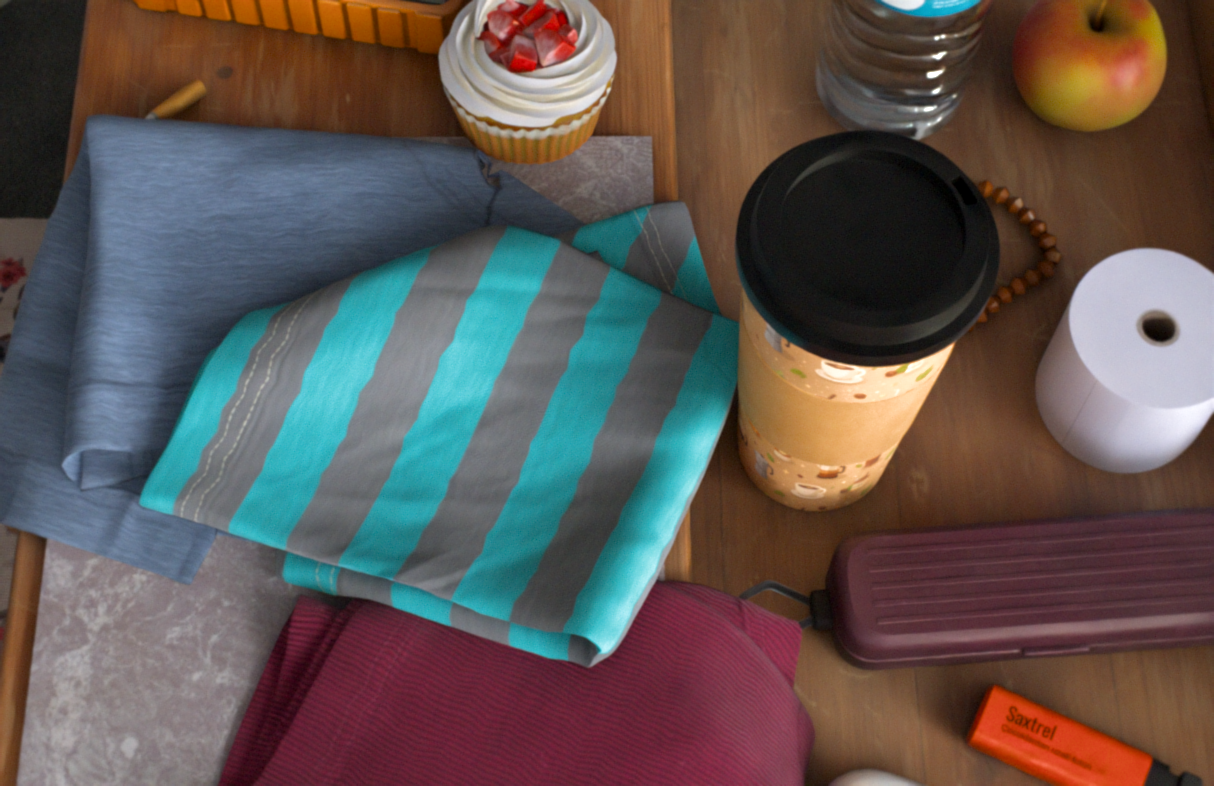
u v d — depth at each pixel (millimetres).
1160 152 800
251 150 731
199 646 660
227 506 668
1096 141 802
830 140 608
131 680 654
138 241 717
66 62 1788
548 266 712
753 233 597
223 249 721
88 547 673
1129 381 688
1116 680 697
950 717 691
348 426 683
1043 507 728
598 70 720
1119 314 700
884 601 678
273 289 713
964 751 685
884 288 593
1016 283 762
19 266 1182
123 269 708
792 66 818
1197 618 677
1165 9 833
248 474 676
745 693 653
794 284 584
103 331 694
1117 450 718
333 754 635
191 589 669
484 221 734
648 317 712
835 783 657
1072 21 764
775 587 695
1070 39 760
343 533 665
